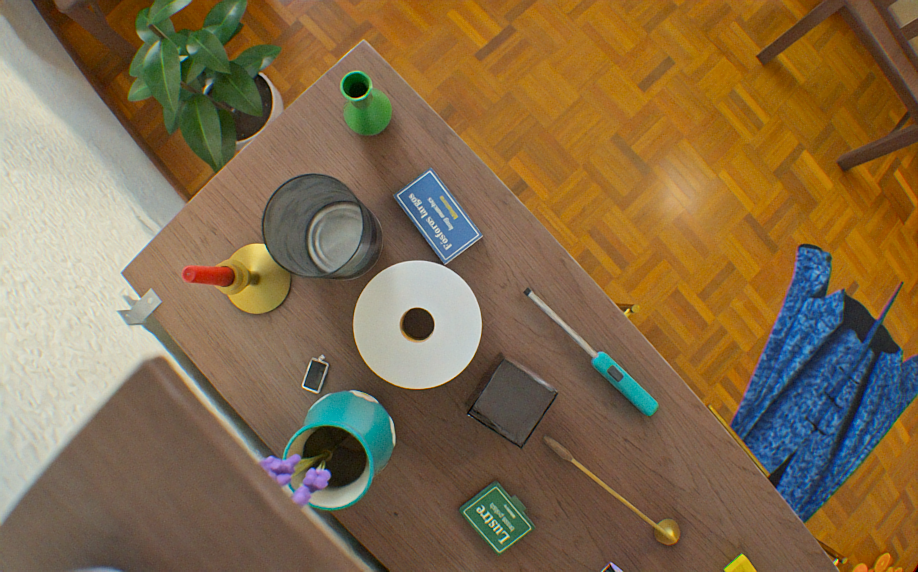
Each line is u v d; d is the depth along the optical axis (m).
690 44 1.696
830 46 1.698
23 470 0.429
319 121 0.860
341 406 0.712
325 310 0.852
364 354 0.788
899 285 1.672
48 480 0.260
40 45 1.407
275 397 0.848
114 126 1.537
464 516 0.828
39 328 0.607
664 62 1.694
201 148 1.228
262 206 0.856
